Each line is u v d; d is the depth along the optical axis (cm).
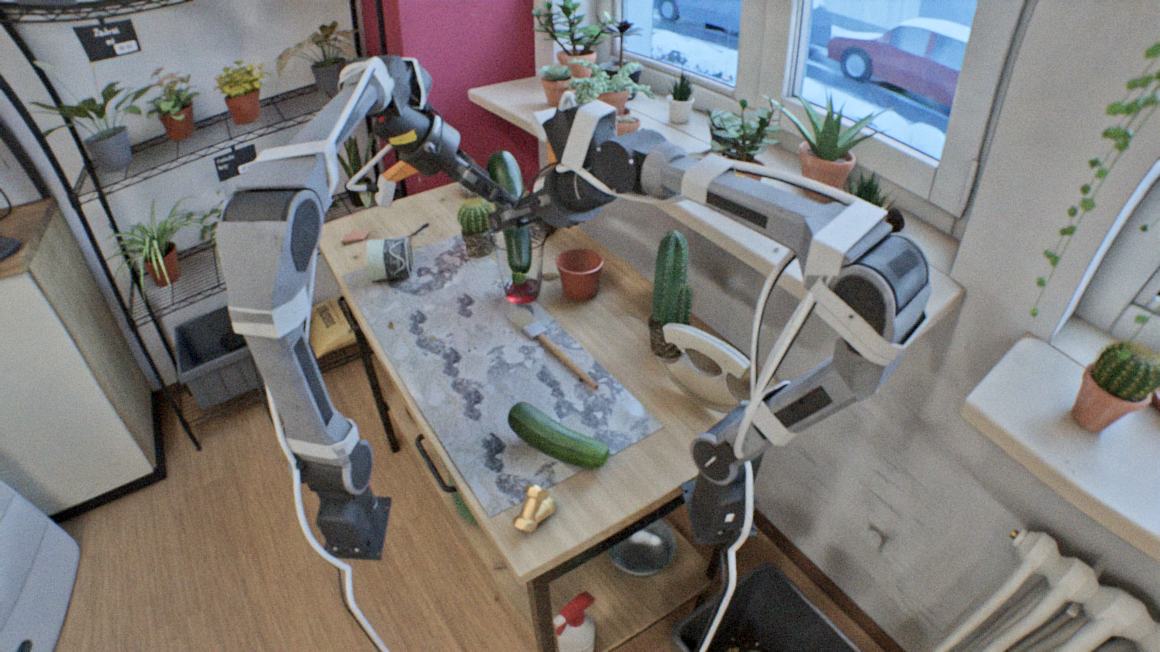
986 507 90.1
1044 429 59.2
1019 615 75.4
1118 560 70.4
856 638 128.4
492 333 101.5
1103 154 57.4
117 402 142.1
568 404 88.8
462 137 168.3
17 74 118.9
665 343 94.0
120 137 121.8
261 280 47.2
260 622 131.6
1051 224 66.2
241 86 133.4
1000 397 63.9
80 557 139.3
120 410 142.5
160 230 143.2
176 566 141.1
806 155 98.3
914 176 95.5
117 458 145.7
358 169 177.8
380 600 140.2
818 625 95.1
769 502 149.2
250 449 177.5
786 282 85.2
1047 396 63.5
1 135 121.0
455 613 138.5
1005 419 61.0
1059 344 71.5
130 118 139.1
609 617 117.1
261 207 47.0
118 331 165.4
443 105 159.3
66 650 119.1
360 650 128.8
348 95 60.0
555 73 134.7
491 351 97.9
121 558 140.6
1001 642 73.5
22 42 114.4
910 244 43.5
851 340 43.5
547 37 157.1
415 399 89.6
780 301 122.0
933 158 93.2
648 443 83.1
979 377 85.4
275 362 51.6
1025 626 69.1
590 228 177.0
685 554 128.5
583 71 150.5
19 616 112.4
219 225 47.2
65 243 135.4
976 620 77.0
